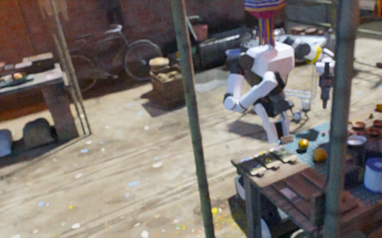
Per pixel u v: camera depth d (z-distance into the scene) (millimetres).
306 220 1487
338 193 1087
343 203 1527
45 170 3661
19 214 3044
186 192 3020
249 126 3957
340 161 1032
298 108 4209
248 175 1830
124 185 3232
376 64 5112
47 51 5406
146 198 3015
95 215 2899
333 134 1001
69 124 4191
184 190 3048
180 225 2663
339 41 881
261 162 1901
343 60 895
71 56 5378
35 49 5325
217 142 3722
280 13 6982
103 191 3190
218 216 2698
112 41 5774
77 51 5597
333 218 1135
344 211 1486
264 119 2233
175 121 4325
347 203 1524
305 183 1683
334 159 1035
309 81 4936
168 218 2750
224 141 3724
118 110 4886
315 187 1647
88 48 5395
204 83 5405
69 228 2794
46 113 5142
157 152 3698
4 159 4006
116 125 4445
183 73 1635
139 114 4665
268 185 1737
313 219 1170
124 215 2851
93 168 3574
